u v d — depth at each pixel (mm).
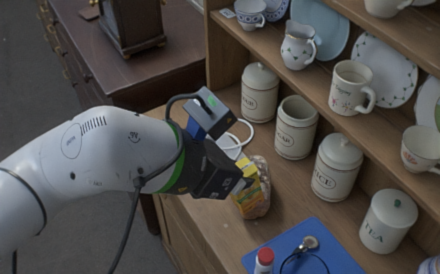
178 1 1683
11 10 3615
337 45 946
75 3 1695
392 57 844
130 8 1292
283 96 1310
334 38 957
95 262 1945
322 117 1169
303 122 1100
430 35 656
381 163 799
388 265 979
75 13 1638
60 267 1926
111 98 1334
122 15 1293
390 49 840
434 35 656
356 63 867
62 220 2105
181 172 559
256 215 1051
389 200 941
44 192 514
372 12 689
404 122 870
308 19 1022
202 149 593
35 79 2907
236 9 1066
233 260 998
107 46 1469
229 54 1345
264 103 1251
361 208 1094
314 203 1108
